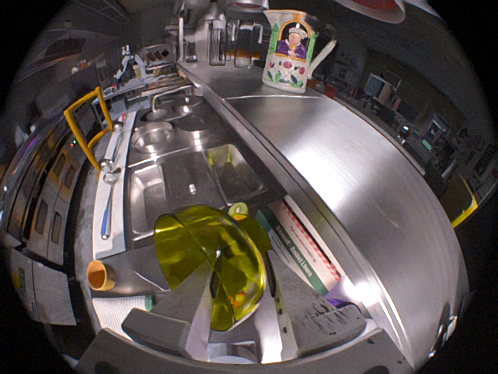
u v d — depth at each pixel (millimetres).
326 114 301
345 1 96
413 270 81
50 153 659
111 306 172
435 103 1556
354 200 142
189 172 524
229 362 132
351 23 1557
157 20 1925
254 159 650
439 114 1559
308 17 204
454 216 304
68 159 1010
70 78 1164
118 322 158
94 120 1888
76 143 1239
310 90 452
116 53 2011
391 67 2467
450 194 448
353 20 1356
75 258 739
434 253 88
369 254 101
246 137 243
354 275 112
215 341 200
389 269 88
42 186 515
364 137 264
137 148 571
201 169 574
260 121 223
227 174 704
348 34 2149
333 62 2875
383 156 227
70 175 1048
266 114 244
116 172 509
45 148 575
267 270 79
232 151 716
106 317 151
